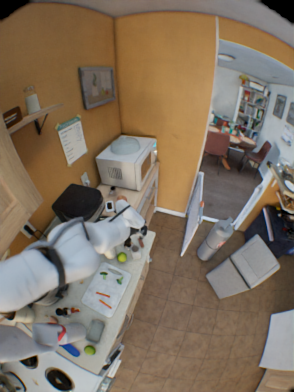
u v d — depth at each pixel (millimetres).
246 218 1665
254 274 819
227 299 1267
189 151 1329
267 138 2538
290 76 699
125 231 353
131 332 1105
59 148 731
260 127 2819
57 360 341
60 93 563
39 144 585
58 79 496
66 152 793
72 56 469
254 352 709
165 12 353
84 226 250
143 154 1066
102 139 1129
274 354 465
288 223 1145
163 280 1492
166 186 1770
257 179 2723
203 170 2863
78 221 243
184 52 650
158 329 1125
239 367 626
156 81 917
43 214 737
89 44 500
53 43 299
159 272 1557
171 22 437
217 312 1184
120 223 348
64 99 611
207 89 838
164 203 2008
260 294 1216
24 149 508
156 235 1887
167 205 2018
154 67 821
